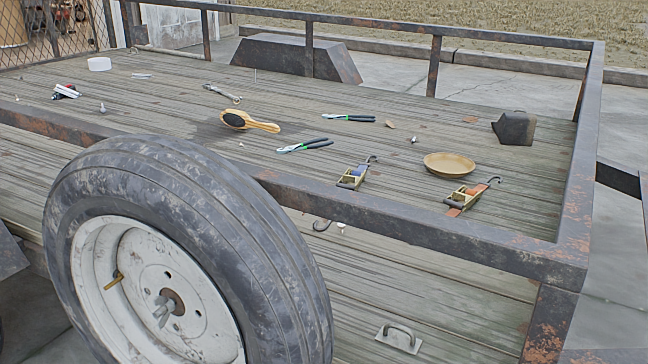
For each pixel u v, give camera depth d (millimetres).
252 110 1865
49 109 1820
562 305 539
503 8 7994
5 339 1391
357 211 622
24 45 4949
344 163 1448
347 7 7748
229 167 616
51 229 733
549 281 535
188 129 1672
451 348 798
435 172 1373
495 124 1708
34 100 1921
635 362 837
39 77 2215
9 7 4760
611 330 1480
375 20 2045
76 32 5654
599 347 1416
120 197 619
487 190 1313
